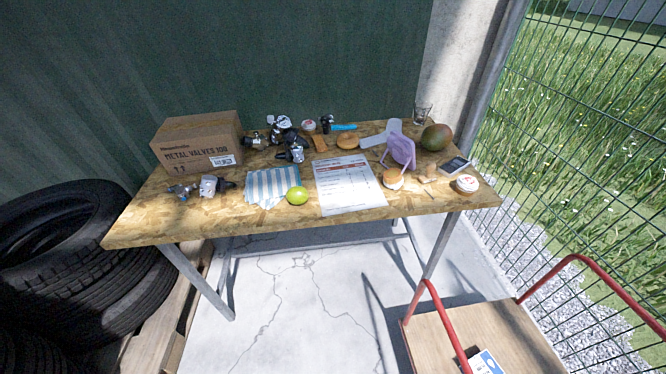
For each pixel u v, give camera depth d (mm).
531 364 912
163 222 720
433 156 936
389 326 1195
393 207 742
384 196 777
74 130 1153
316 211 738
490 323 1020
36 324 864
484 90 1266
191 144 820
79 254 826
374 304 1275
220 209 754
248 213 739
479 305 1075
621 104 2687
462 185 753
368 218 732
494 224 1649
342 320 1221
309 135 1078
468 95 1367
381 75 1149
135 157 1292
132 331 1083
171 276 1201
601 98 2788
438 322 1028
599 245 1484
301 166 909
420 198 768
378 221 1692
